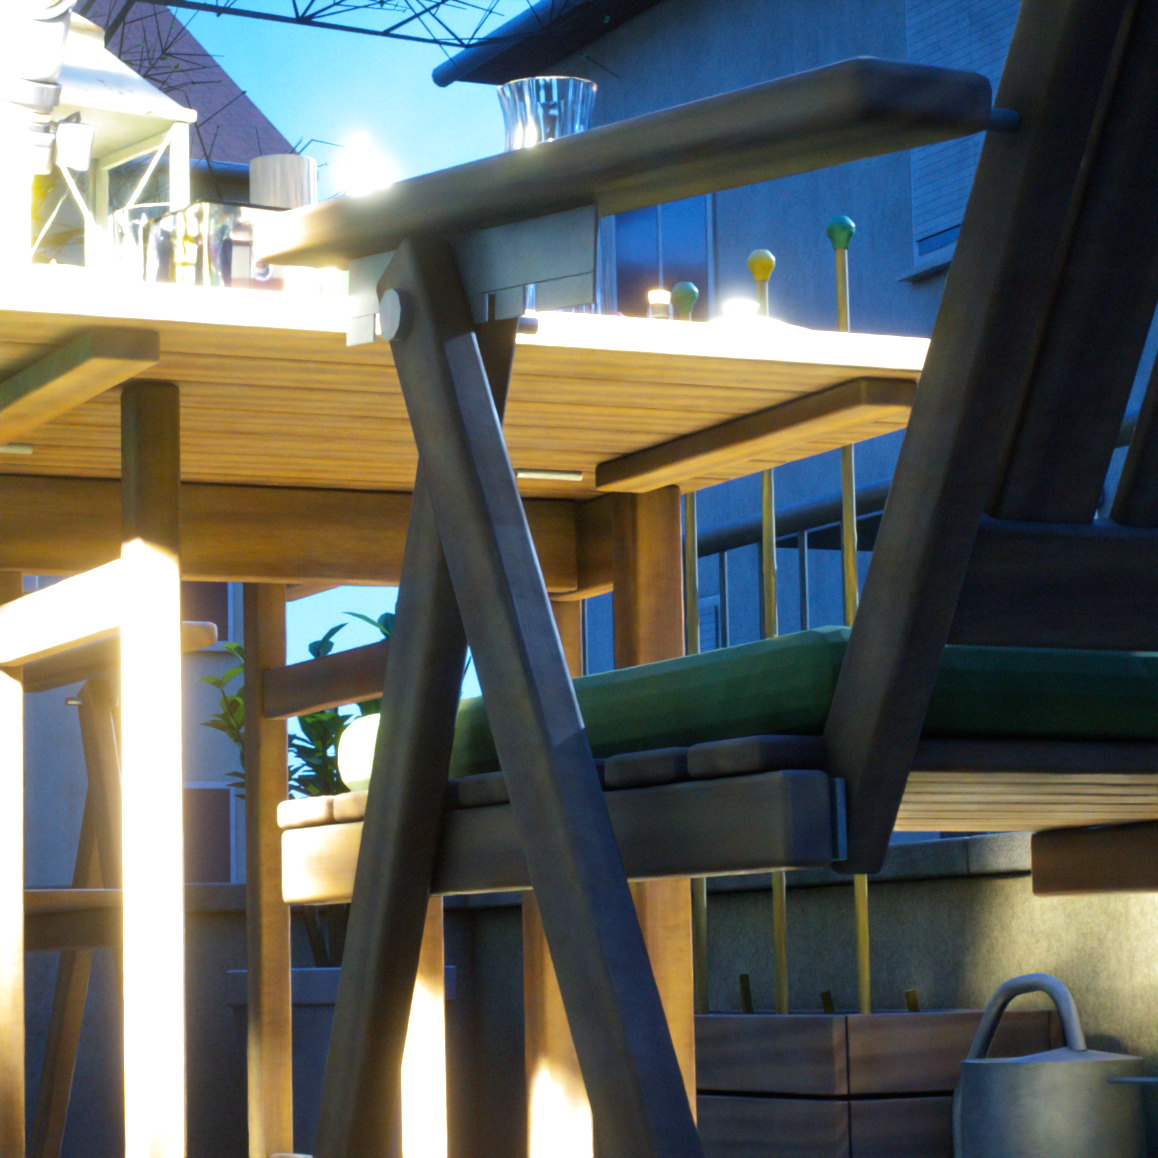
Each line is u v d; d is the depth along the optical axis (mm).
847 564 3845
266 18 14503
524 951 2584
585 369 1987
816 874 4264
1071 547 1250
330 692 2640
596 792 1290
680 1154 1212
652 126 1222
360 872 1493
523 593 1331
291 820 1623
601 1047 1244
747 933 4476
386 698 1476
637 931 1261
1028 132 1163
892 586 1227
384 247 1474
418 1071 2459
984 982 3950
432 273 1410
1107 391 1233
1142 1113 3513
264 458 2297
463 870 1460
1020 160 1167
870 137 1144
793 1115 3734
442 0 14519
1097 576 1261
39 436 2186
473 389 1382
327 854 1585
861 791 1244
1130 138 1191
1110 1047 3716
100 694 3266
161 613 1984
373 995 1480
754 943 4458
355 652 2595
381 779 1477
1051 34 1153
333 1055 1512
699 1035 3940
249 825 2783
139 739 1972
